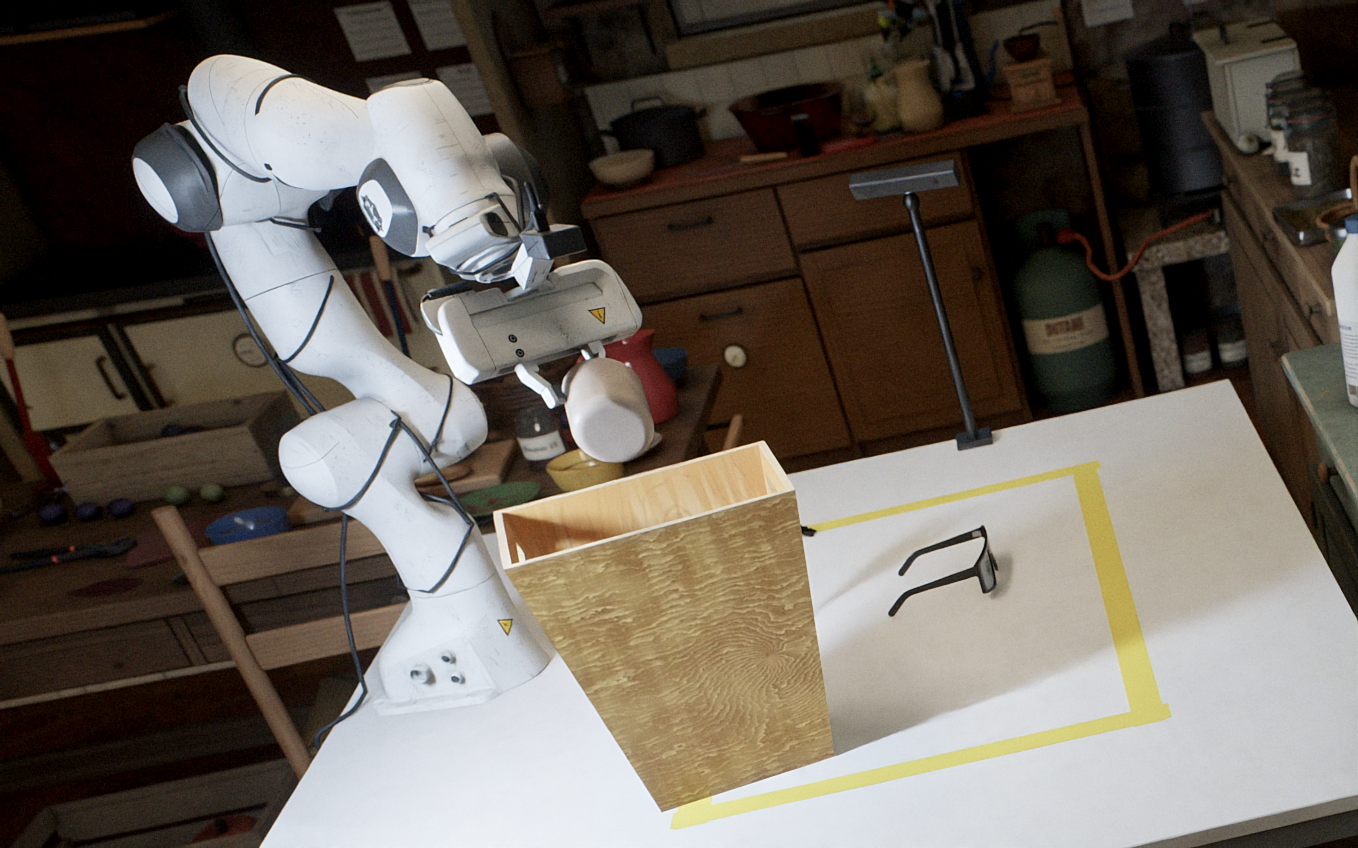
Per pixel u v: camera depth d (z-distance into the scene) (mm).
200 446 3808
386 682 2520
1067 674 2274
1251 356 5087
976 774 2091
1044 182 6062
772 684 2116
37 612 3355
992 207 6055
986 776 2083
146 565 3488
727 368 5587
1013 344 5672
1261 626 2293
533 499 3493
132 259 5591
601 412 1922
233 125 2074
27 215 5731
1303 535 2517
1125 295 6264
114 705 5059
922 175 2867
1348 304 2697
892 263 5490
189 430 3903
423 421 2393
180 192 2160
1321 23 4740
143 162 2160
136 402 5382
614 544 1971
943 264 5508
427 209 1915
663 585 2012
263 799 4108
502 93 5067
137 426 4012
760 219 5394
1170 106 5549
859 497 2968
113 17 5326
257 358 5342
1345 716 2053
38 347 5287
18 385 3963
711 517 1994
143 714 4971
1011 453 3026
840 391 5658
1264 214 3877
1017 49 5353
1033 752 2112
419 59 5668
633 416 1936
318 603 3424
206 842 3785
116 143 5703
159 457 3811
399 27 5621
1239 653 2239
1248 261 4606
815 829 2046
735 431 3873
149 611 3346
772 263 5456
